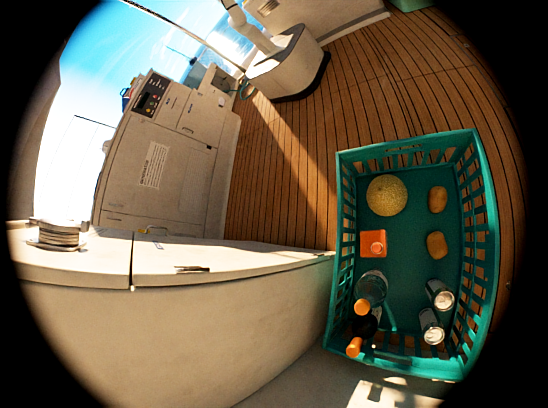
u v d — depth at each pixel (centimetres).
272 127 105.8
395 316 37.8
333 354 36.7
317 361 34.2
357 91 63.9
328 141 72.8
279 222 85.4
